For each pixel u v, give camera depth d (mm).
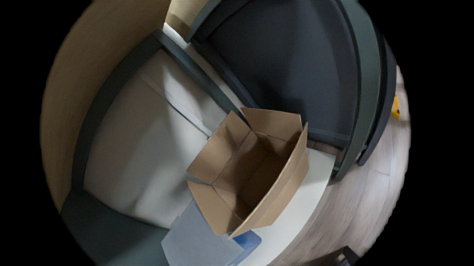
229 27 260
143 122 375
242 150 435
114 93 239
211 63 437
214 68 494
